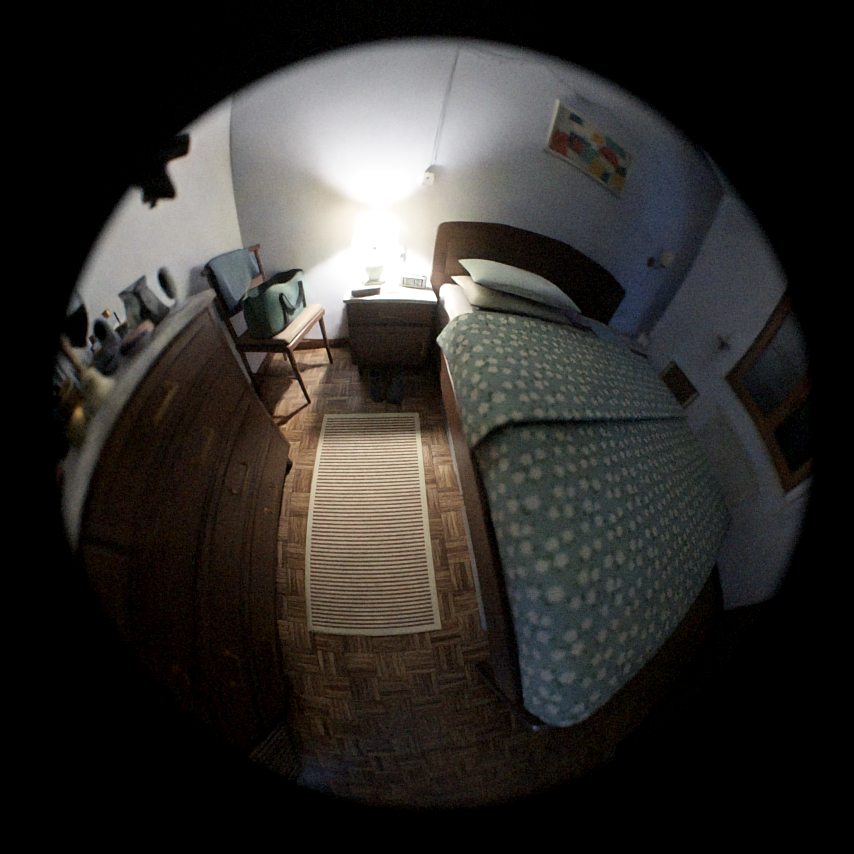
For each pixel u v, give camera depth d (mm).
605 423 613
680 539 371
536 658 270
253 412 583
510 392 575
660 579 302
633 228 766
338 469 983
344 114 285
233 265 589
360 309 966
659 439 635
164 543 169
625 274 1112
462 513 956
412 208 826
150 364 167
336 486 933
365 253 1008
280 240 788
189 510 265
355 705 368
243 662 217
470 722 354
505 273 873
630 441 587
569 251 995
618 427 616
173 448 245
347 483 952
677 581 287
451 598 725
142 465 158
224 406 430
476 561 639
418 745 259
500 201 803
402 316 1042
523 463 485
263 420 654
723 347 757
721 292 599
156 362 190
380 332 1081
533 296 900
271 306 708
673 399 871
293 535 766
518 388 588
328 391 1260
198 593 209
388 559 787
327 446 1043
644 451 572
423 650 577
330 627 571
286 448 840
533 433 533
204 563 265
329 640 538
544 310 988
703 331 943
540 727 146
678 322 1214
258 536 525
